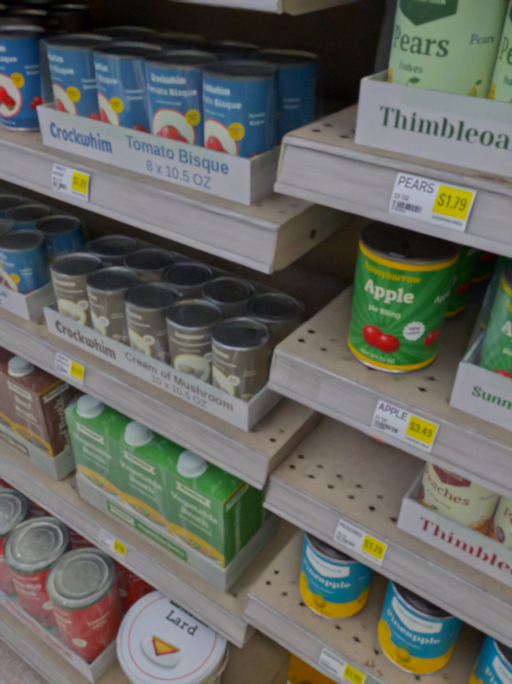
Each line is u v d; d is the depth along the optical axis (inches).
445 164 16.94
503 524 22.78
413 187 16.96
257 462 27.44
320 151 18.31
